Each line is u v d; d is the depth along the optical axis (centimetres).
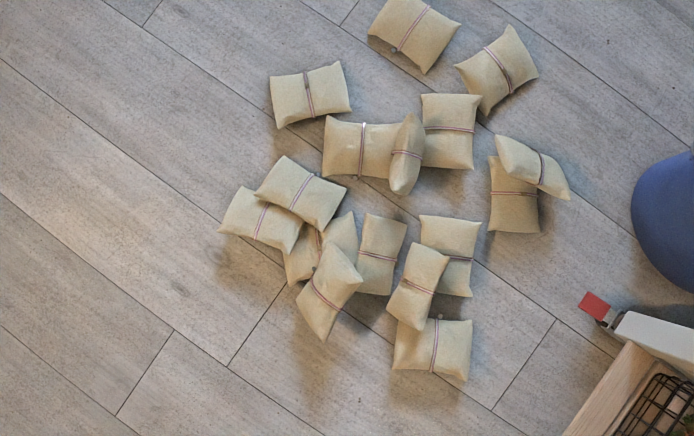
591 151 99.1
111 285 98.3
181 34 99.9
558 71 99.6
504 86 96.3
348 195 98.8
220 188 98.9
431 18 94.5
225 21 100.0
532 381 97.7
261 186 92.4
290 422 97.4
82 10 100.1
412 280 91.5
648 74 99.7
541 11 100.0
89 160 99.1
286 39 99.8
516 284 98.3
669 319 98.0
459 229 94.0
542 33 99.9
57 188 98.9
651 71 99.7
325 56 99.7
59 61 99.7
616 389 79.3
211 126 99.3
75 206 98.8
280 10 100.0
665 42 99.9
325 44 99.8
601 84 99.6
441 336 93.6
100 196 98.8
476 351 97.9
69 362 97.7
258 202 94.4
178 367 97.8
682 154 87.0
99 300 98.2
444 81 99.6
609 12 100.1
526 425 97.4
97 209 98.7
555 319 98.1
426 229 96.2
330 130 94.1
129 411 97.4
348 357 97.8
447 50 99.8
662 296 98.2
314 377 97.7
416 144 90.6
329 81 95.0
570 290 98.2
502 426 97.4
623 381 79.3
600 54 99.8
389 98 99.4
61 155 99.1
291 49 99.8
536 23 100.0
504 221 93.9
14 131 99.3
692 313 98.1
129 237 98.6
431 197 98.8
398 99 99.4
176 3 100.1
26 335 97.9
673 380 79.1
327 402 97.6
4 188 98.9
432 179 98.9
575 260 98.4
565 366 97.8
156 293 98.2
